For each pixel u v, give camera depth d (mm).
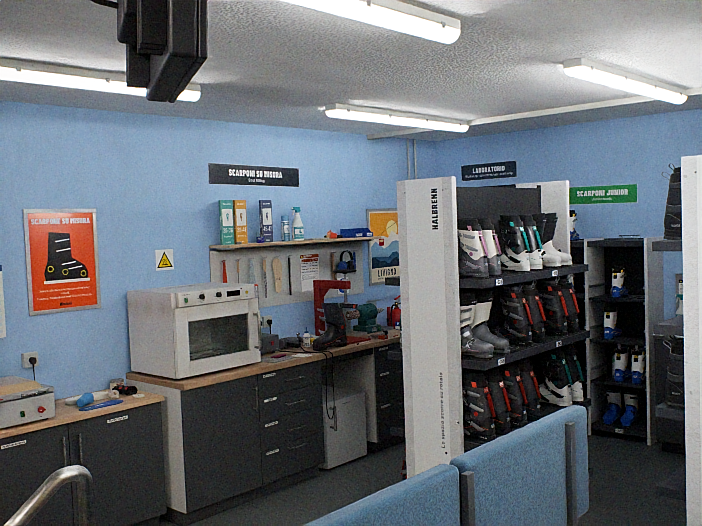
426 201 4176
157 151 5112
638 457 5616
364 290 6705
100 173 4801
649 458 5584
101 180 4807
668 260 6043
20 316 4428
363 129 6324
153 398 4523
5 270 4361
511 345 4517
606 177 6340
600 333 6342
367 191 6726
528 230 4535
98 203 4792
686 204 3255
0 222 4338
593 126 6387
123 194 4923
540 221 4743
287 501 4994
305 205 6155
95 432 4266
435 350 4200
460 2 2730
